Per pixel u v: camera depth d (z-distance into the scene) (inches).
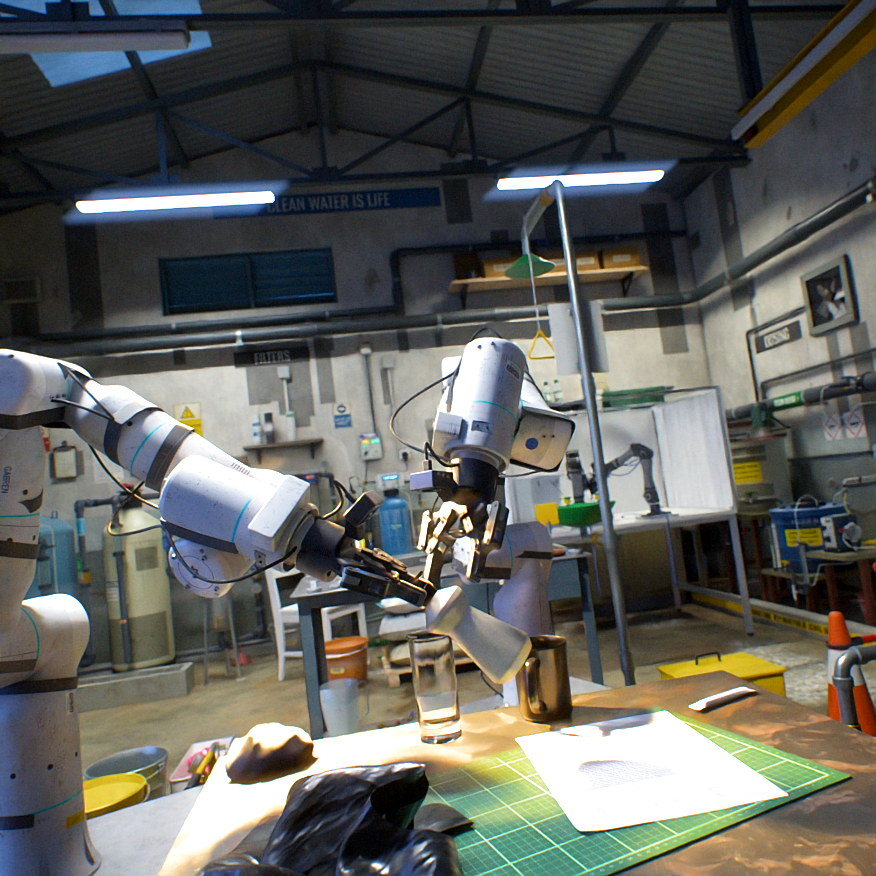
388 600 157.23
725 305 225.02
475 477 36.51
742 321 216.69
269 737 36.55
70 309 212.27
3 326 209.14
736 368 222.83
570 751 33.46
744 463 188.54
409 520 220.02
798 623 155.38
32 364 38.51
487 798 29.56
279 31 181.75
